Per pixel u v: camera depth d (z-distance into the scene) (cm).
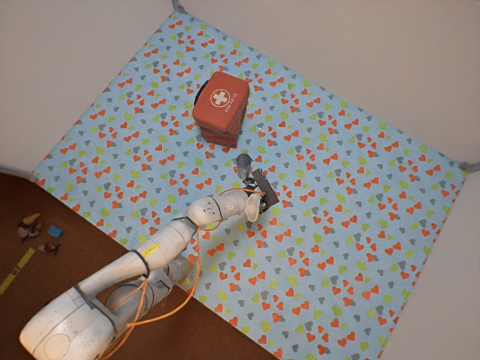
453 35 71.3
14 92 88.0
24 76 87.9
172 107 119.6
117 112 119.1
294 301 100.4
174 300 172.1
